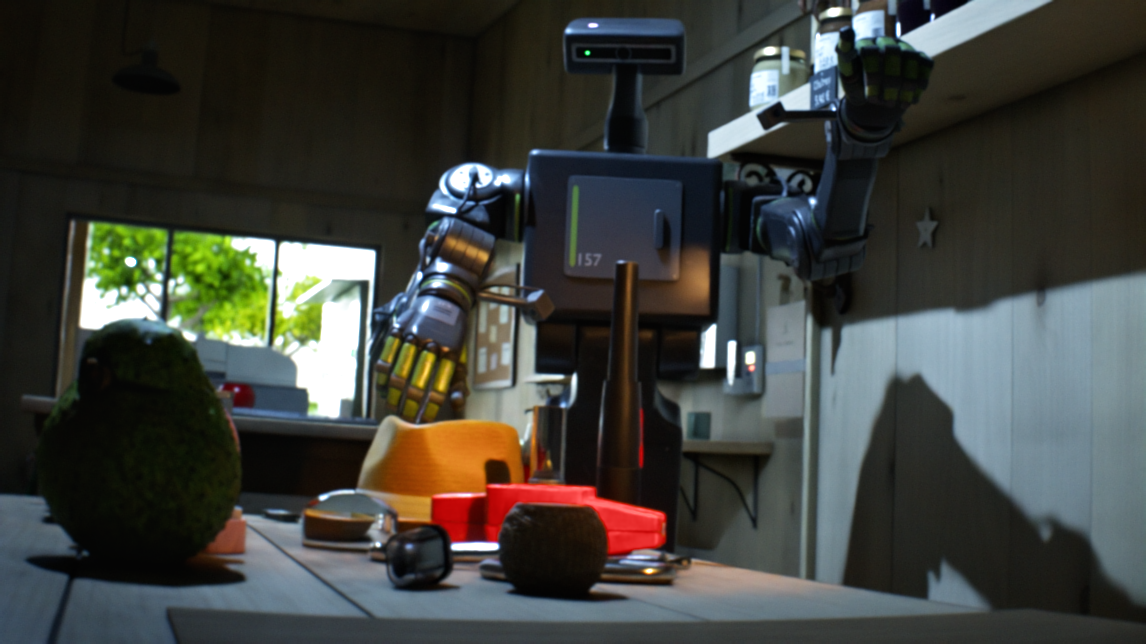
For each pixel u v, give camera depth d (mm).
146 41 8381
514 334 7473
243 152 8471
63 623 570
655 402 2168
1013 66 1879
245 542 1145
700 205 2142
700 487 5025
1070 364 1864
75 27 8236
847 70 1456
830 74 2108
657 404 2202
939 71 1916
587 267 2108
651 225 2129
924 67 1441
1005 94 2020
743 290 4884
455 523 1137
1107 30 1711
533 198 2126
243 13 8633
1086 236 1868
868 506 2308
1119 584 1702
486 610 780
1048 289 1933
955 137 2205
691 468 5121
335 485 2613
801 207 1999
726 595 938
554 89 7329
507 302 1637
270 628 598
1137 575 1673
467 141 8995
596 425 2173
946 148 2225
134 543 831
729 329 4883
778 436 4501
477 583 942
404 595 832
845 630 704
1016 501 1934
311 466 2604
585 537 897
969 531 2030
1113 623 726
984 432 2031
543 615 772
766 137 2332
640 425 1300
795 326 4316
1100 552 1747
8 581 691
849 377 2425
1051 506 1858
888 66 1417
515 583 898
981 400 2049
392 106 8864
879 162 2418
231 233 8409
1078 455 1821
